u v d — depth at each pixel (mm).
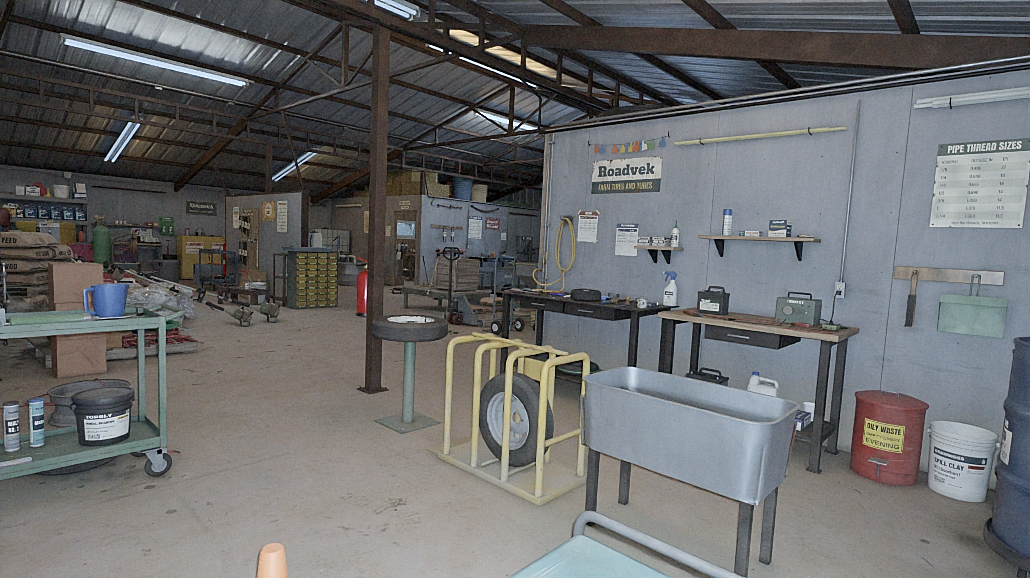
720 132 4141
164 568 2048
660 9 4279
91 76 8552
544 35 5308
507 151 14315
